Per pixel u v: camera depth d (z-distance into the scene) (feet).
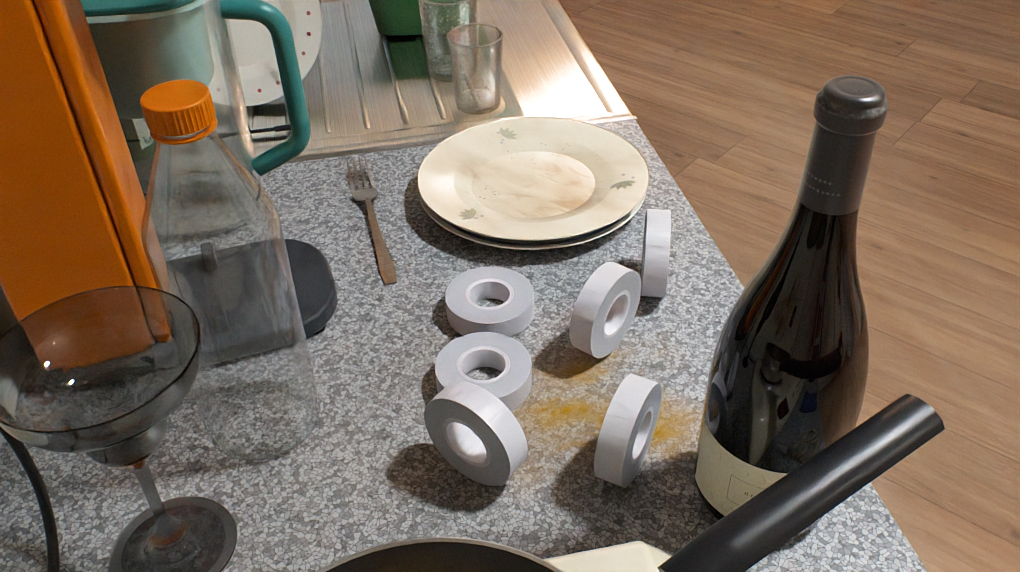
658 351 2.350
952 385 6.190
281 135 3.322
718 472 1.836
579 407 2.201
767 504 1.419
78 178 1.947
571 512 1.968
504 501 1.994
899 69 9.820
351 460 2.093
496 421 1.889
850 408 1.668
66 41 1.779
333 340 2.409
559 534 1.925
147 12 2.300
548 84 3.540
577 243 2.618
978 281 7.036
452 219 2.677
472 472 2.020
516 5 4.146
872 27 10.663
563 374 2.289
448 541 1.461
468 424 1.923
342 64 3.764
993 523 5.327
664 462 2.068
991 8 11.008
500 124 3.119
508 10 4.104
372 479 2.049
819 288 1.544
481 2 4.182
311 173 3.052
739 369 1.672
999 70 9.751
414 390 2.261
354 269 2.643
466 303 2.415
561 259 2.658
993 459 5.692
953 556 5.162
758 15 10.998
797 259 1.543
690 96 9.452
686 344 2.368
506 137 3.067
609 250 2.687
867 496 1.983
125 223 2.046
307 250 2.599
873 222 7.664
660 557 1.672
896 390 6.165
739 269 7.215
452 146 3.017
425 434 2.149
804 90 9.499
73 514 1.992
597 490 2.012
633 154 2.933
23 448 1.792
